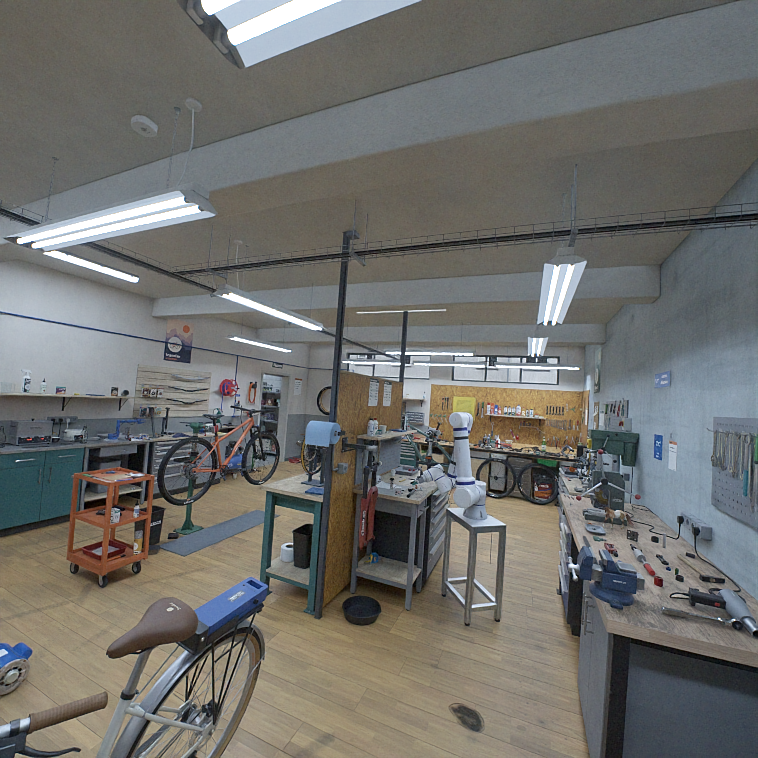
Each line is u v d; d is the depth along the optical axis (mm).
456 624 2688
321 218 2623
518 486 6415
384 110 1472
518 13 1134
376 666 2203
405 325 4226
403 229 2710
